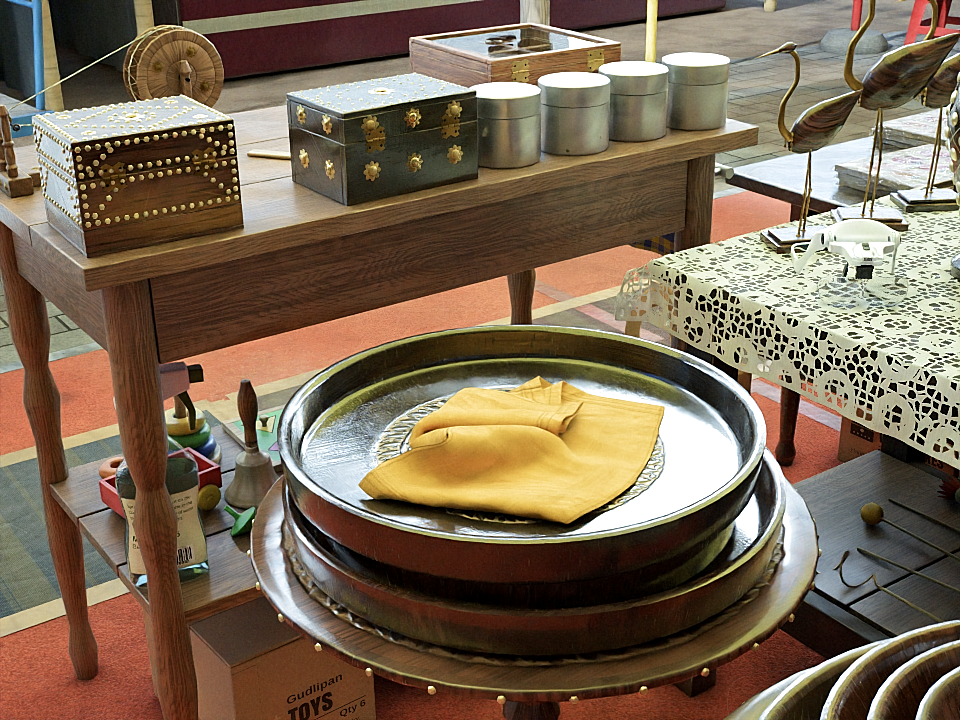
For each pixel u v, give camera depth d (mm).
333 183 1389
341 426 1143
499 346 1264
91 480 1732
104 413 2650
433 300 3199
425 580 962
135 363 1308
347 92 1424
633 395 1191
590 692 909
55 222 1308
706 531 962
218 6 5412
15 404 2695
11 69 5253
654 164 1582
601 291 3233
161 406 1347
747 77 5507
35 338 1640
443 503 1003
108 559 1565
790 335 1423
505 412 1092
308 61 5729
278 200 1401
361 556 998
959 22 6063
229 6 5439
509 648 933
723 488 968
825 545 1706
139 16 5097
